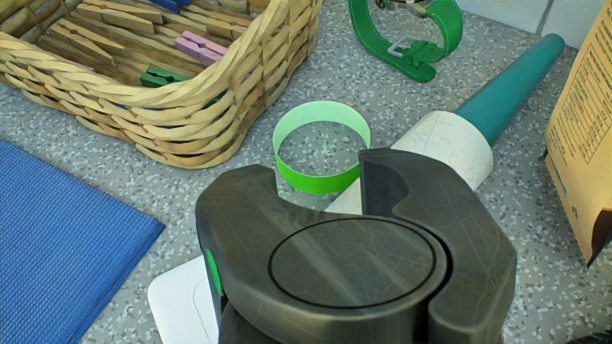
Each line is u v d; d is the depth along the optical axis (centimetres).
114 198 31.9
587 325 26.2
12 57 30.5
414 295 10.2
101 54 38.0
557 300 27.0
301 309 10.2
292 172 30.9
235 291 11.7
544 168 31.8
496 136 30.1
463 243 11.8
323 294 10.5
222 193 16.2
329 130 34.7
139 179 33.5
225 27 38.6
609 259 28.1
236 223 13.8
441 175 15.4
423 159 17.3
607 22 21.2
